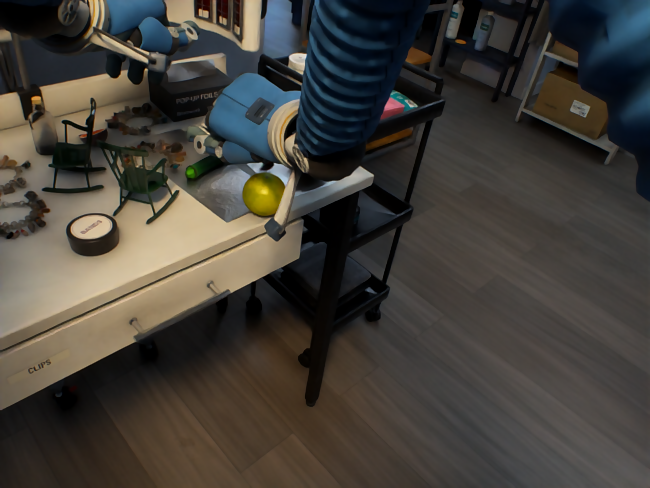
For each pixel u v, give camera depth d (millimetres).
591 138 2940
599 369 1723
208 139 771
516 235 2266
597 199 2606
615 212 2531
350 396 1514
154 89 1049
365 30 351
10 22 434
